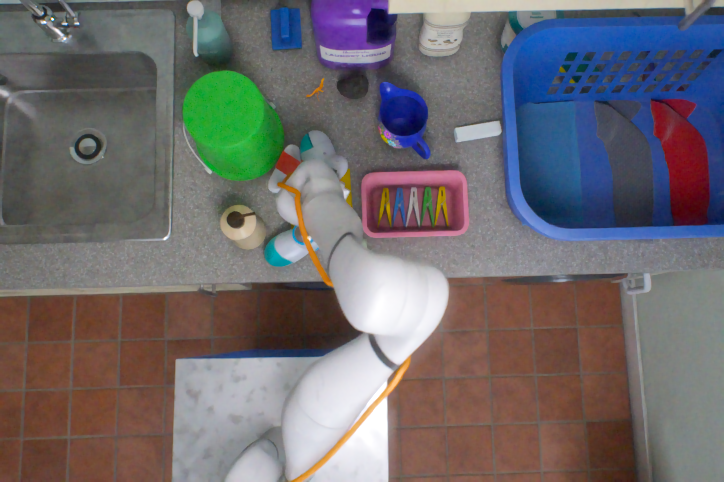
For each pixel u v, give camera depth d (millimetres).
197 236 1335
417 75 1395
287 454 860
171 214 1339
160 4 1414
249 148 1199
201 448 1243
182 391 1260
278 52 1400
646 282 1727
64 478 2123
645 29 1139
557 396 2182
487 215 1349
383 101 1265
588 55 1407
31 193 1518
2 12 1403
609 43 1177
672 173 1360
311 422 810
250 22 1410
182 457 1240
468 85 1393
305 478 852
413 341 747
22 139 1538
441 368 2191
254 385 1263
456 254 1335
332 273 779
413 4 805
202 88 1176
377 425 1253
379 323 697
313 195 914
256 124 1166
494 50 1406
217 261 1327
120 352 2188
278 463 958
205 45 1294
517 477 2139
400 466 2142
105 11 1406
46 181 1523
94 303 2214
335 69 1388
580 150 1369
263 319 2211
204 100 1172
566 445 2157
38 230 1331
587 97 1366
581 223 1344
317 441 826
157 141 1363
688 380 1813
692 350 1787
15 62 1424
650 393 2054
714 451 1687
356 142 1370
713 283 1672
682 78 1303
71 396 2165
